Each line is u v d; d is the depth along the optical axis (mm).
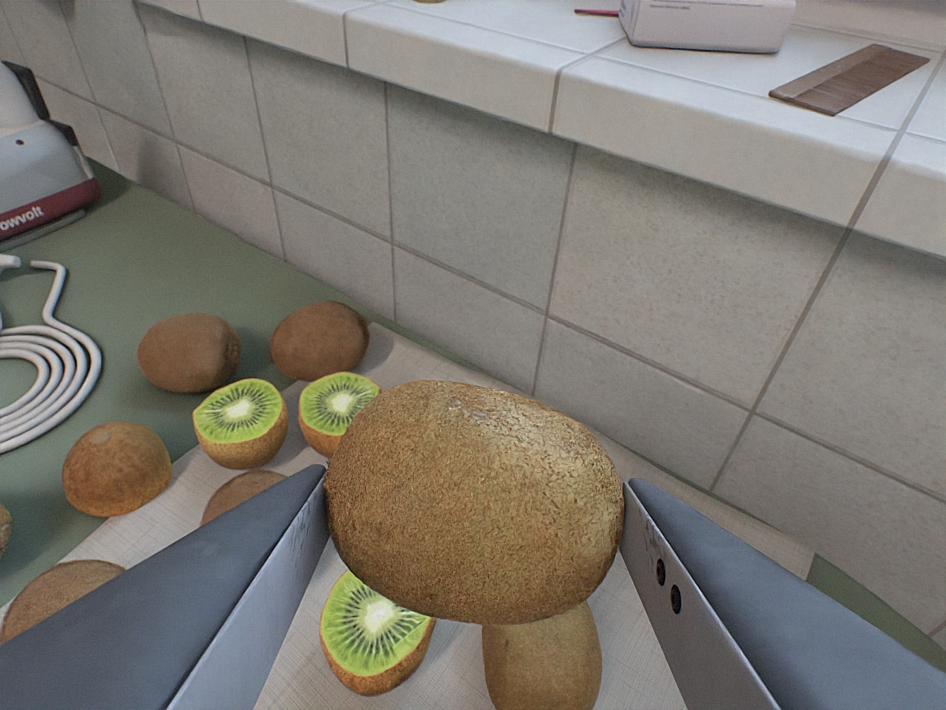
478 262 471
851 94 296
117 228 559
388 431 123
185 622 84
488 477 119
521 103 336
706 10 329
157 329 391
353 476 124
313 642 294
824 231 310
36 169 526
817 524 407
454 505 118
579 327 443
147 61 603
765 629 87
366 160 487
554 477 123
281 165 559
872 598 323
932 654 303
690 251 360
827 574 332
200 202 688
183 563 98
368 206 515
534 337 477
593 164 368
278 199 591
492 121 396
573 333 450
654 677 287
